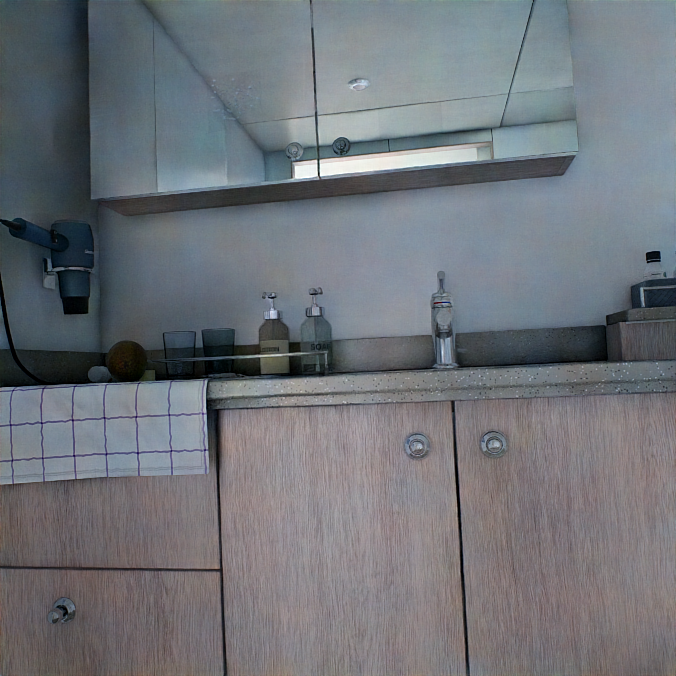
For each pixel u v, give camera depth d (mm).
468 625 729
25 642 823
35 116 1179
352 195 1293
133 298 1363
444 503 742
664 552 698
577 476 718
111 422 780
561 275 1214
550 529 720
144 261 1364
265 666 767
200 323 1334
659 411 707
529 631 717
